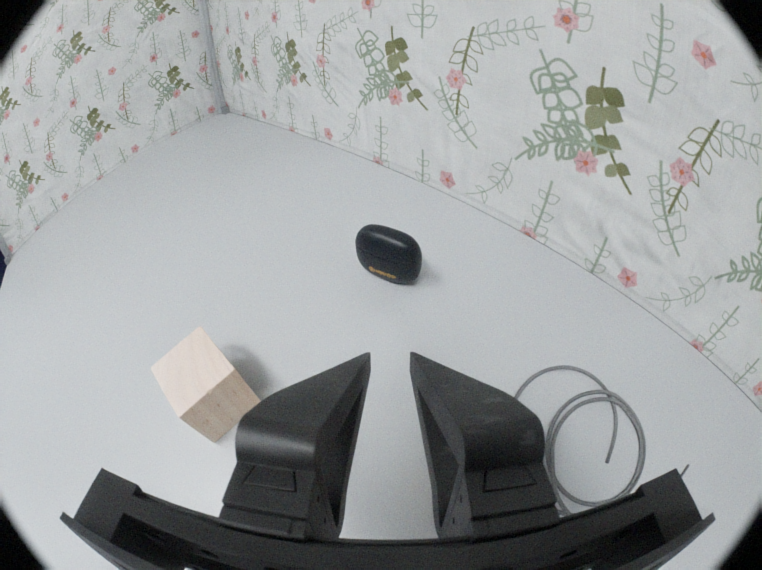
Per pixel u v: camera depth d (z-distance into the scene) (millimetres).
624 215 238
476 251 324
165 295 303
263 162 487
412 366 135
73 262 362
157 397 225
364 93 390
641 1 108
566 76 206
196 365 191
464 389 92
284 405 80
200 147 580
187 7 488
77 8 248
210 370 188
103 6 309
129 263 344
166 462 188
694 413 178
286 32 411
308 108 495
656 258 229
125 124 567
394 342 258
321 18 348
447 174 376
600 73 182
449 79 293
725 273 169
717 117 117
